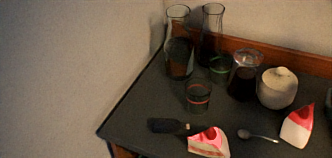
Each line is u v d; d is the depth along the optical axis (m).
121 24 0.848
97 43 0.767
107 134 0.834
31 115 0.628
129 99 0.922
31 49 0.579
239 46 1.000
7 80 0.549
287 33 0.936
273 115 0.851
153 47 1.094
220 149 0.724
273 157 0.759
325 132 0.804
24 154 0.642
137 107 0.897
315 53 0.940
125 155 0.986
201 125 0.838
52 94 0.667
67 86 0.706
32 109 0.625
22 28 0.547
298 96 0.896
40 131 0.666
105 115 0.909
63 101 0.708
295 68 0.963
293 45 0.954
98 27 0.753
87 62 0.751
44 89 0.640
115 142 0.835
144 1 0.935
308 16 0.874
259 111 0.864
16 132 0.604
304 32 0.911
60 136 0.737
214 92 0.924
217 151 0.731
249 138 0.801
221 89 0.932
